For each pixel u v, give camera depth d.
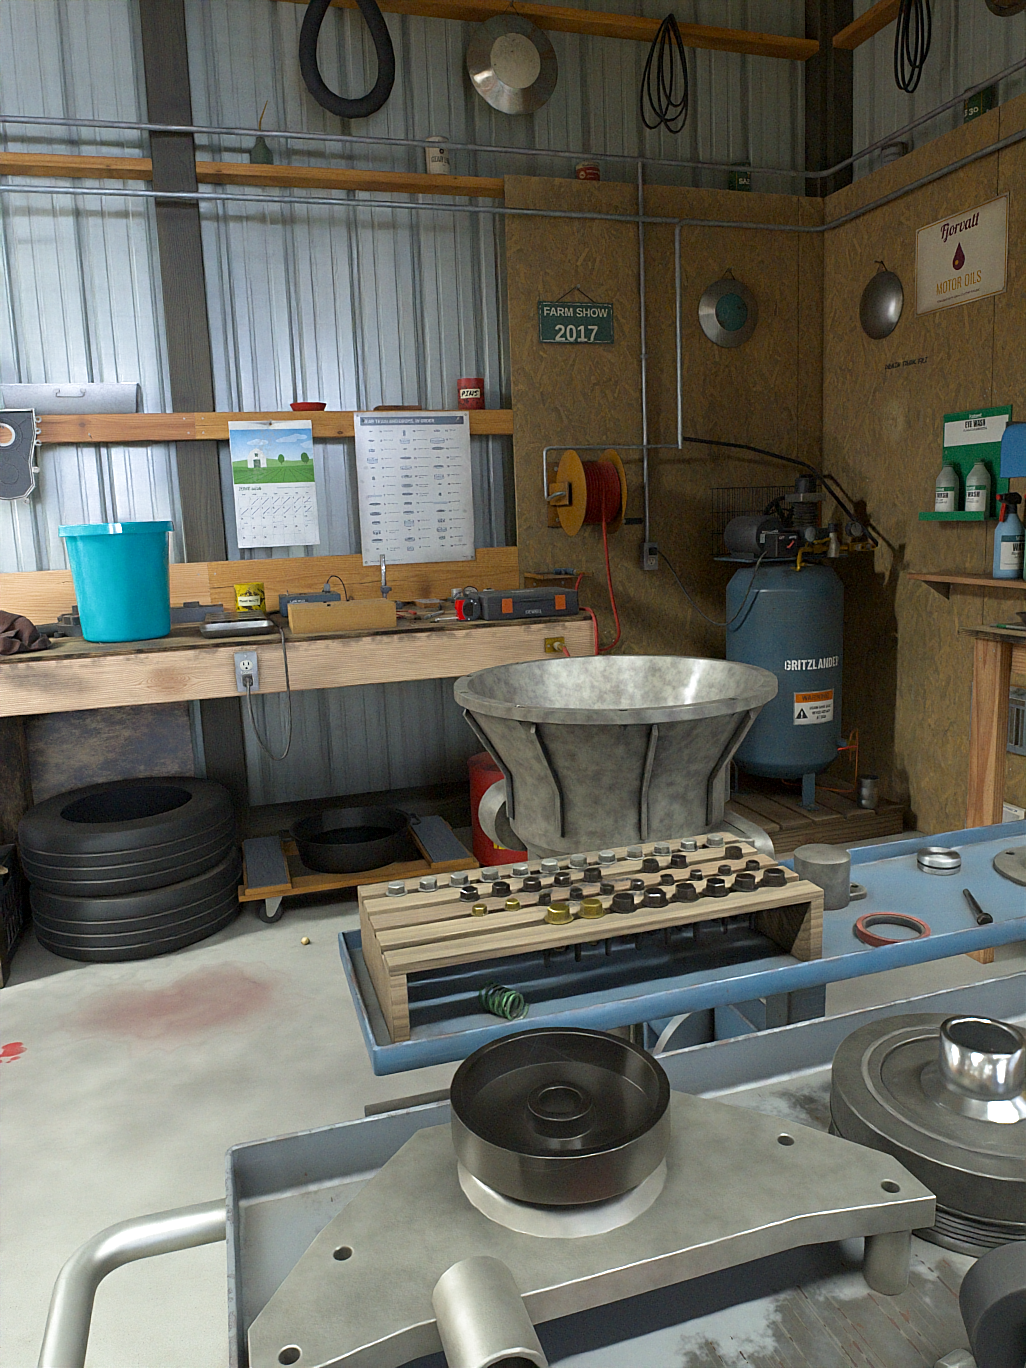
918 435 3.347
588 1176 0.455
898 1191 0.483
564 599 2.869
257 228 3.263
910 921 0.824
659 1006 0.701
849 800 3.579
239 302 3.283
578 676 1.387
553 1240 0.461
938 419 3.246
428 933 0.706
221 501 3.275
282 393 3.372
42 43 2.989
